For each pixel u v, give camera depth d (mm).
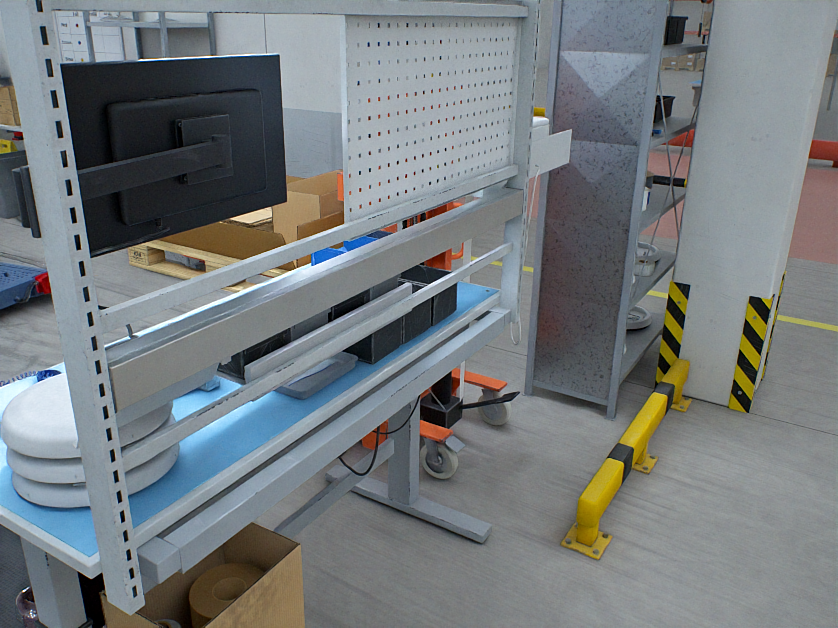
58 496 1337
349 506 2916
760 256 3394
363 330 1716
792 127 3165
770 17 3084
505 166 2261
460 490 3022
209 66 1450
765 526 2829
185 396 1765
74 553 1251
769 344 3891
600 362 3521
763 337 3492
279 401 1747
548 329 3617
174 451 1486
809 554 2683
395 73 1665
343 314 1723
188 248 3328
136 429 1356
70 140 971
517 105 2207
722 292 3536
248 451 1546
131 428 1349
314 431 1810
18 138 7312
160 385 1190
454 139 1957
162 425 1443
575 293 3482
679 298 3649
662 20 2905
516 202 2248
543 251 3505
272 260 1394
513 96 2204
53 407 1381
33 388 1454
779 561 2646
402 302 1845
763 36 3119
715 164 3376
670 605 2442
